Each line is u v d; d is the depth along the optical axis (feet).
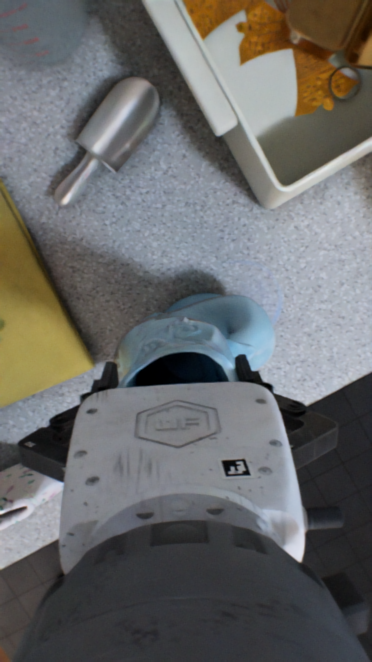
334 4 1.472
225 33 1.513
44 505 1.865
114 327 1.757
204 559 0.405
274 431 0.723
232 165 1.661
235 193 1.673
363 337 1.721
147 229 1.704
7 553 1.900
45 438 0.853
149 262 1.719
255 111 1.541
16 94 1.662
